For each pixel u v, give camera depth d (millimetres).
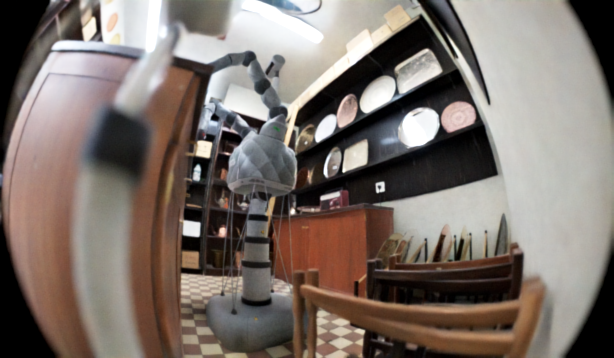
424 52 1425
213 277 1929
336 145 2338
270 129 1027
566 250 51
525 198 278
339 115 2333
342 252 1433
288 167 1086
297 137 3231
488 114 728
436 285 405
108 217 60
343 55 2526
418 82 1430
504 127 382
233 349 585
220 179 2339
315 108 2743
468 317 149
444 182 1213
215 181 2401
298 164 3009
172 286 450
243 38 2171
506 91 216
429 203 1298
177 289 650
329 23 1998
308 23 2007
